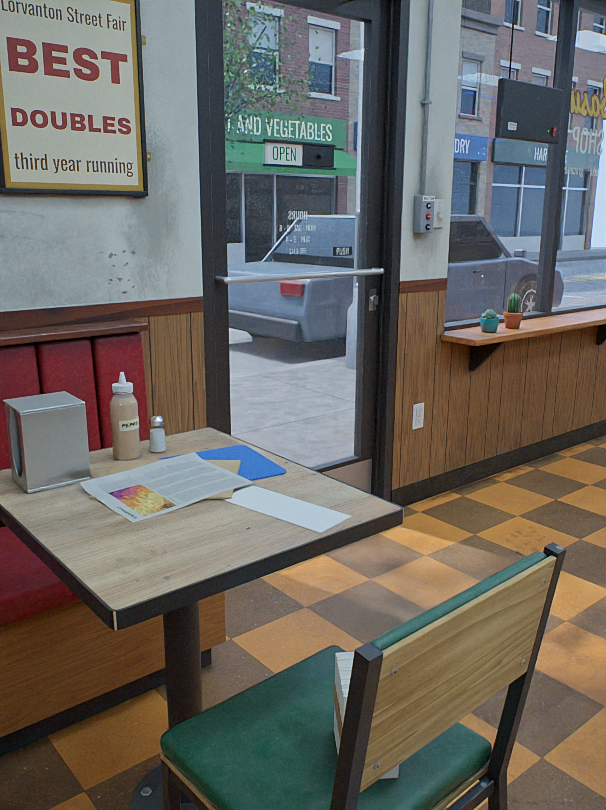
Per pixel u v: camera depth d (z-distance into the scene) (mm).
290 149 2606
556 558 1011
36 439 1427
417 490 3351
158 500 1405
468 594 902
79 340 2072
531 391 3801
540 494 3470
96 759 1767
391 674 803
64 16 1948
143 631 1909
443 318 3228
